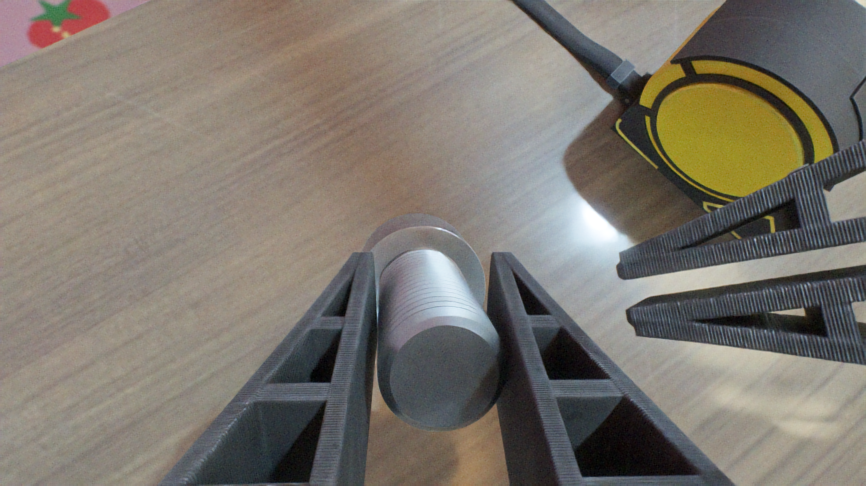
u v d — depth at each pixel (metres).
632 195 0.239
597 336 0.223
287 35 0.237
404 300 0.087
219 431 0.059
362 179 0.226
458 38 0.247
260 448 0.066
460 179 0.232
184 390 0.200
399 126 0.234
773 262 0.240
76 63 0.223
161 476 0.193
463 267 0.121
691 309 0.069
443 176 0.231
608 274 0.230
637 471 0.065
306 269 0.215
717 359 0.227
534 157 0.238
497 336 0.080
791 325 0.069
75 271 0.205
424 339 0.076
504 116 0.241
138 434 0.195
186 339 0.204
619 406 0.066
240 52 0.233
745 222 0.071
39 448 0.190
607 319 0.225
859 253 0.246
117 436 0.194
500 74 0.245
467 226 0.227
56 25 0.218
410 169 0.230
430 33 0.246
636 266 0.073
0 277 0.201
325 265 0.217
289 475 0.070
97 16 0.225
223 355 0.204
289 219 0.219
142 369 0.200
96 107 0.220
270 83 0.231
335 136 0.229
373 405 0.207
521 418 0.071
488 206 0.230
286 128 0.228
